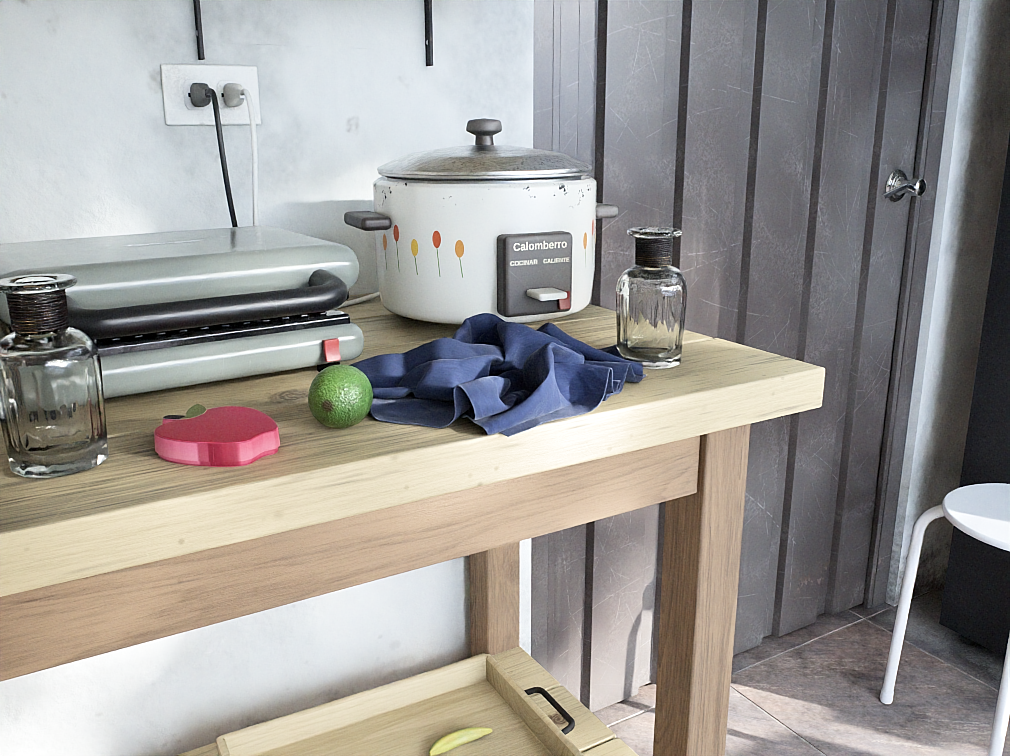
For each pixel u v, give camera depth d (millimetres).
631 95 1426
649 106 1449
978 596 1873
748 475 1782
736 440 901
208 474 590
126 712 1193
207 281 730
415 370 745
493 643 1388
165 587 643
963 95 1789
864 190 1788
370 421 694
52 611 606
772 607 1950
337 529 704
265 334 781
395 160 982
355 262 805
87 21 984
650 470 863
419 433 666
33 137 984
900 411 1964
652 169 1482
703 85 1496
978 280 1963
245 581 674
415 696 1268
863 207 1798
